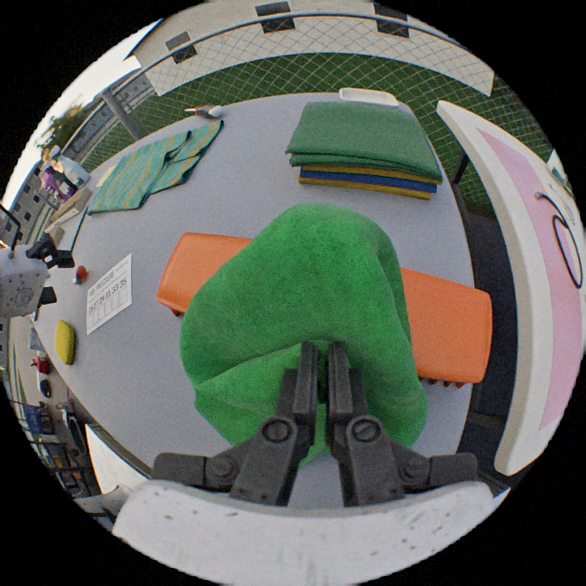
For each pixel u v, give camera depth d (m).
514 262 0.160
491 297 0.757
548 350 0.092
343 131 0.173
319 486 0.119
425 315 0.108
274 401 0.110
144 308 0.199
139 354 0.183
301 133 0.181
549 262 0.118
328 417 0.066
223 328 0.120
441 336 0.102
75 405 0.991
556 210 0.124
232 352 0.138
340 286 0.083
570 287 0.088
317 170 0.183
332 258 0.079
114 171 0.332
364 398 0.070
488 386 0.628
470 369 0.093
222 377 0.124
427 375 0.101
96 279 0.239
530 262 0.131
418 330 0.107
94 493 0.619
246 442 0.057
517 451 0.065
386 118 0.170
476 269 0.397
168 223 0.232
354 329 0.090
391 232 0.176
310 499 0.115
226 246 0.148
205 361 0.142
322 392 0.093
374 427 0.054
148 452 0.146
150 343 0.185
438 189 0.182
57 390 1.094
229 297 0.103
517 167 0.170
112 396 0.174
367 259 0.078
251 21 0.243
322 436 0.116
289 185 0.213
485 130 0.213
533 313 0.118
